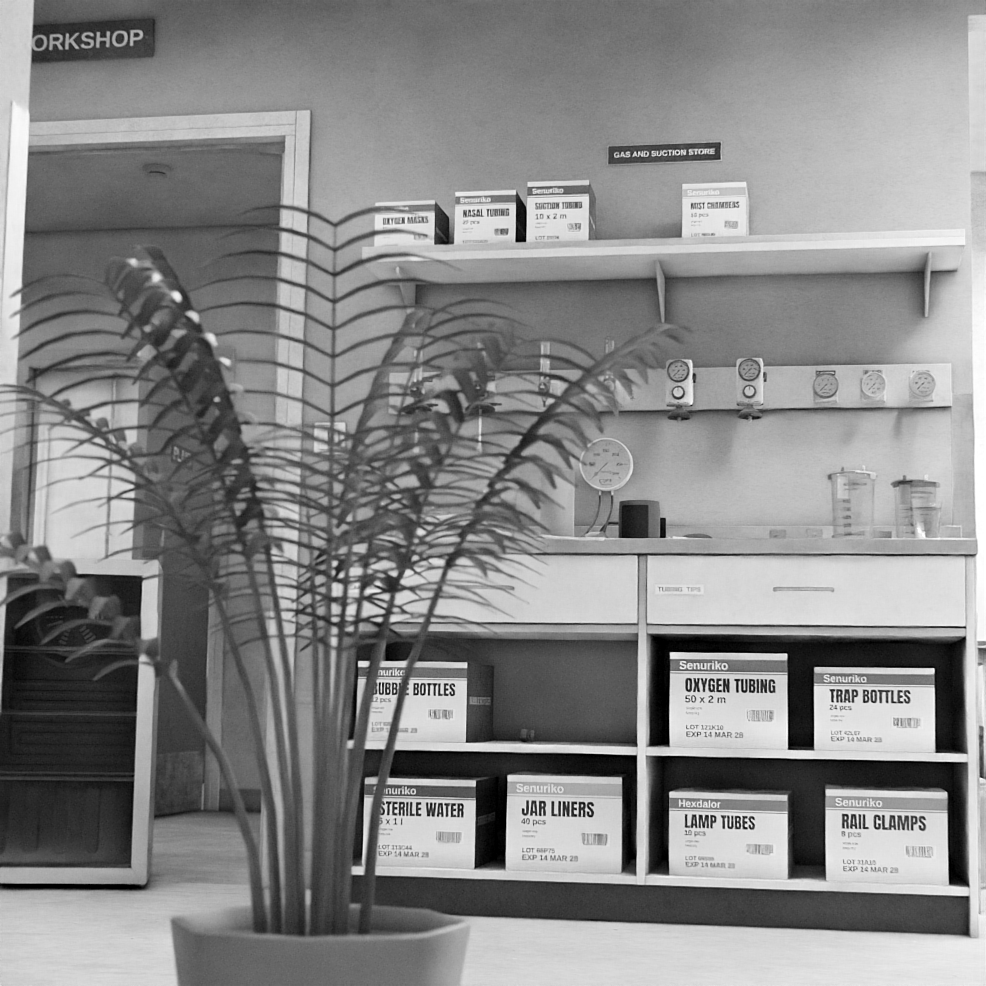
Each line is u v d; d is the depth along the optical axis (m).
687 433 4.738
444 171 4.945
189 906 4.330
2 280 2.458
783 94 4.799
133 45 5.149
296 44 5.068
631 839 4.621
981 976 3.398
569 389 1.851
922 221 4.693
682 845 4.173
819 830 4.539
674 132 4.841
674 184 4.824
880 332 4.678
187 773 7.963
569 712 4.688
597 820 4.215
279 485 4.910
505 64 4.950
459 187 4.931
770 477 4.685
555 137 4.899
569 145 4.889
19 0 2.515
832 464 4.660
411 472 1.544
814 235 4.475
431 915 1.883
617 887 4.185
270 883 1.821
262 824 4.948
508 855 4.235
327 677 1.820
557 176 4.885
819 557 4.131
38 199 8.092
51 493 11.280
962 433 4.608
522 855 4.230
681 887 4.159
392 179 4.969
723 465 4.710
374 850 1.809
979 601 7.235
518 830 4.239
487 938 3.829
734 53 4.837
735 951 3.691
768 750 4.115
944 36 4.740
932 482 4.403
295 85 5.054
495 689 4.730
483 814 4.367
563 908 4.202
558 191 4.659
